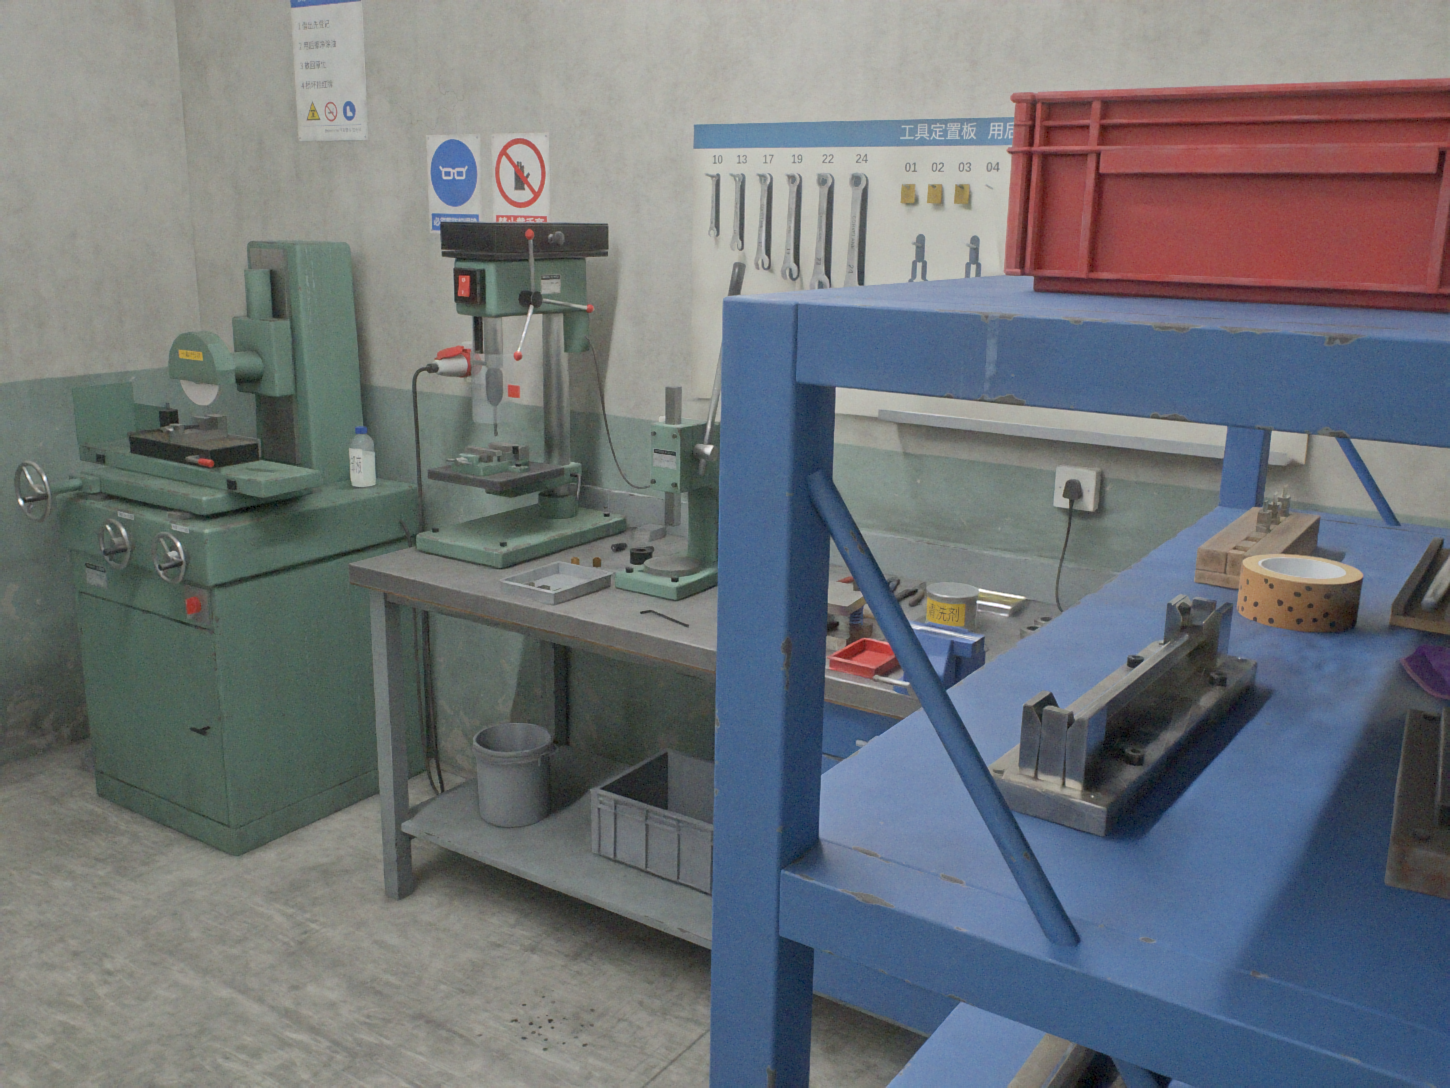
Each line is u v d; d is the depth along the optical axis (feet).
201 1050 8.736
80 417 11.999
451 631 12.869
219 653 10.857
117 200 13.149
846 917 2.548
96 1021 9.024
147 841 11.566
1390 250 2.365
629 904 9.388
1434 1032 2.131
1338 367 1.871
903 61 9.147
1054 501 9.037
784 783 2.579
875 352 2.273
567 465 10.838
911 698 7.454
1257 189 2.468
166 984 9.464
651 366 10.879
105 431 12.221
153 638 11.347
